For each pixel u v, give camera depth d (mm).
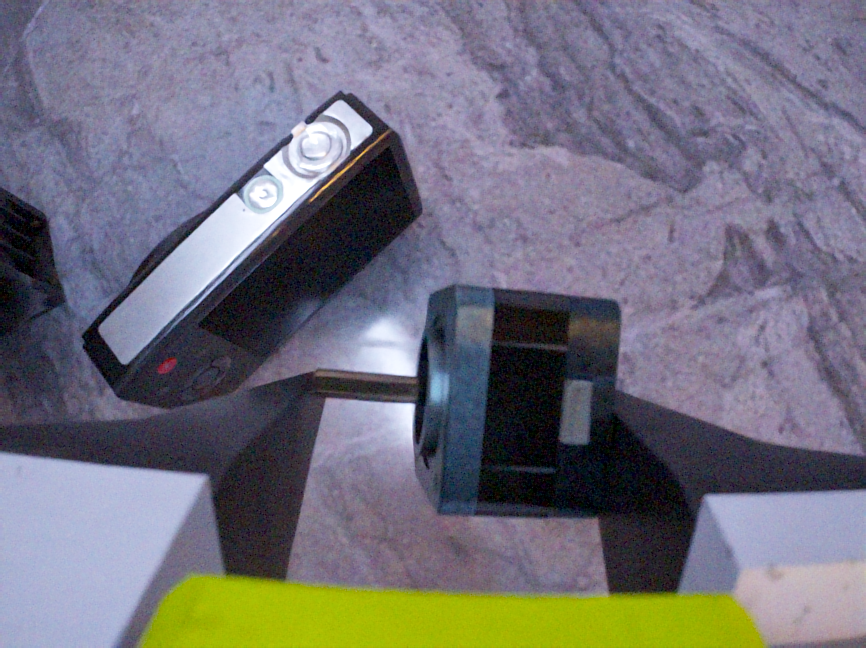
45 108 252
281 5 248
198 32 250
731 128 218
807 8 225
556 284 213
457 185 224
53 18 263
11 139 251
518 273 215
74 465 64
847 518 58
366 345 216
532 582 195
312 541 204
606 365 101
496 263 217
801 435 195
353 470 207
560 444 100
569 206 218
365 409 211
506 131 226
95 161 243
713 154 217
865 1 224
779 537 56
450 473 98
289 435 98
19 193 244
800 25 224
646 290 210
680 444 82
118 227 235
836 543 55
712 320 205
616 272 212
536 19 235
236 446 75
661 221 214
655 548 76
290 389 108
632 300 209
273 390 107
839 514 59
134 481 62
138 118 244
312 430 116
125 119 245
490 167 224
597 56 229
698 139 219
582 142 223
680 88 223
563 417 100
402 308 217
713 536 59
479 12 238
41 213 235
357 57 239
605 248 214
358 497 206
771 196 212
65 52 257
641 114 223
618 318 102
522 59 232
